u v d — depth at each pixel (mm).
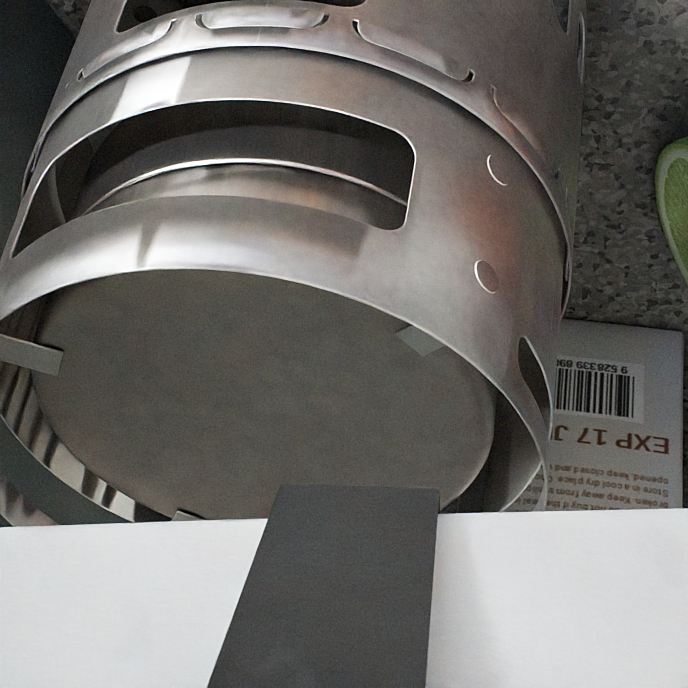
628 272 349
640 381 351
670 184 316
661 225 338
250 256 208
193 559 81
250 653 67
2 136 331
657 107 314
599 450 338
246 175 230
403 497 86
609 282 352
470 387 234
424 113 233
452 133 234
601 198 334
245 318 230
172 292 227
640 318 359
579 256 347
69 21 317
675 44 302
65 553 82
